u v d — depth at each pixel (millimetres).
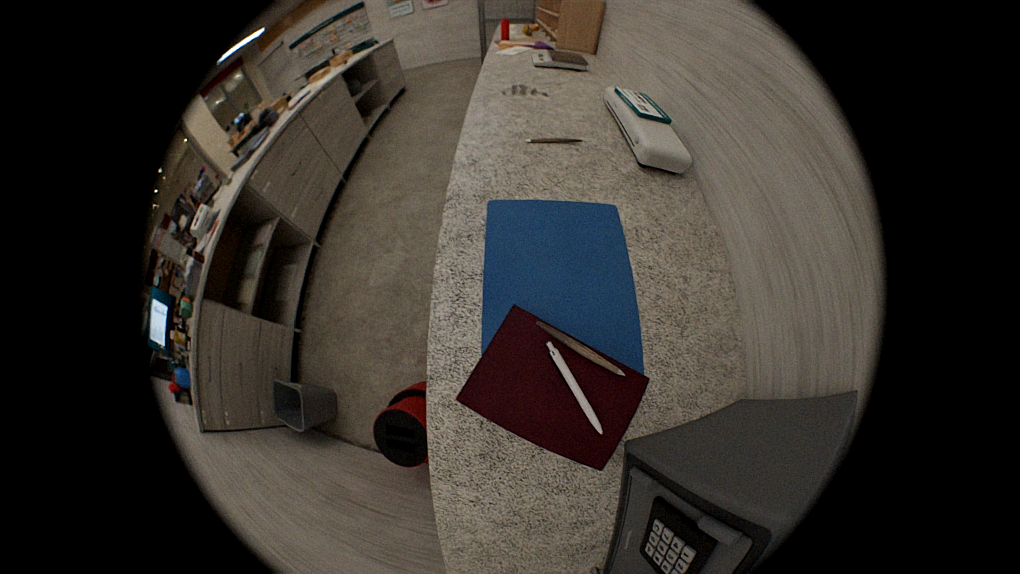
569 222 384
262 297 1147
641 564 100
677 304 340
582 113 520
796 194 153
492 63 681
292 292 1167
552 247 367
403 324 1219
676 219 400
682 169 410
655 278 355
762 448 93
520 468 261
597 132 488
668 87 424
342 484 529
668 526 103
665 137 395
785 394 170
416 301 1264
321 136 1118
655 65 429
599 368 269
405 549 293
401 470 824
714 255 375
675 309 337
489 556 194
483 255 366
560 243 370
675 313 335
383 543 287
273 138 654
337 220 1473
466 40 2308
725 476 93
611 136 485
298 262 1245
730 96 222
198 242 372
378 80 1603
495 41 872
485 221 387
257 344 736
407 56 2404
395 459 645
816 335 124
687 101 374
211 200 2211
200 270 333
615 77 674
